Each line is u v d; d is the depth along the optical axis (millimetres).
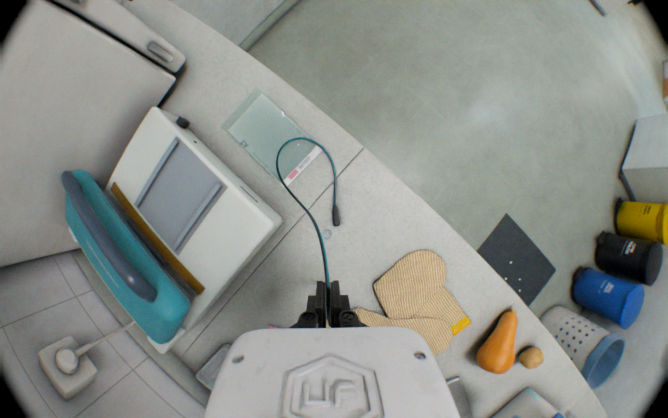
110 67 232
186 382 386
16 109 126
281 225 385
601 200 1137
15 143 148
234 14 971
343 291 384
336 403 70
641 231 873
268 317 398
